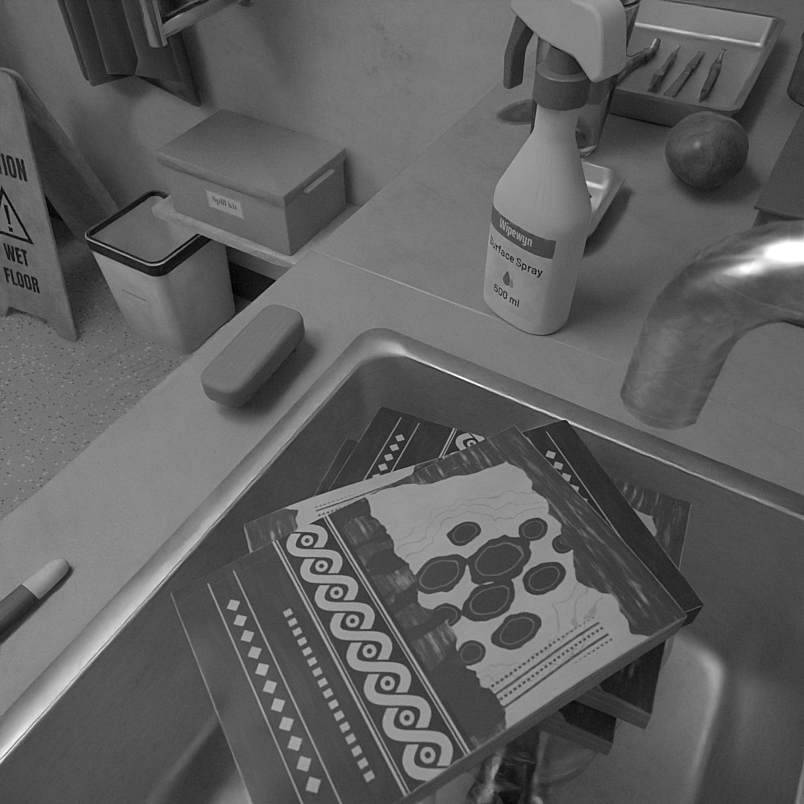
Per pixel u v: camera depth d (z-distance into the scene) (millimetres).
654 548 368
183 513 463
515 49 467
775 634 508
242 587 335
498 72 1197
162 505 467
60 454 1637
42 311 1872
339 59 1344
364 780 278
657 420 181
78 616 417
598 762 539
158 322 1784
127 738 461
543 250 512
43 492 475
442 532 353
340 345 567
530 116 813
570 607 322
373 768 281
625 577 332
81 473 485
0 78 1556
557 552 341
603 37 409
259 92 1500
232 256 1925
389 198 706
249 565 343
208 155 1424
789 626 486
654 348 169
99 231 1733
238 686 305
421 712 295
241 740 290
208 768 538
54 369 1819
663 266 630
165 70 1522
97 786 453
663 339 165
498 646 312
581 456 410
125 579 432
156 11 1196
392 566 341
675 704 566
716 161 651
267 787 279
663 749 545
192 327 1811
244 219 1435
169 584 432
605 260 637
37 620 416
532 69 894
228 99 1559
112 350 1864
